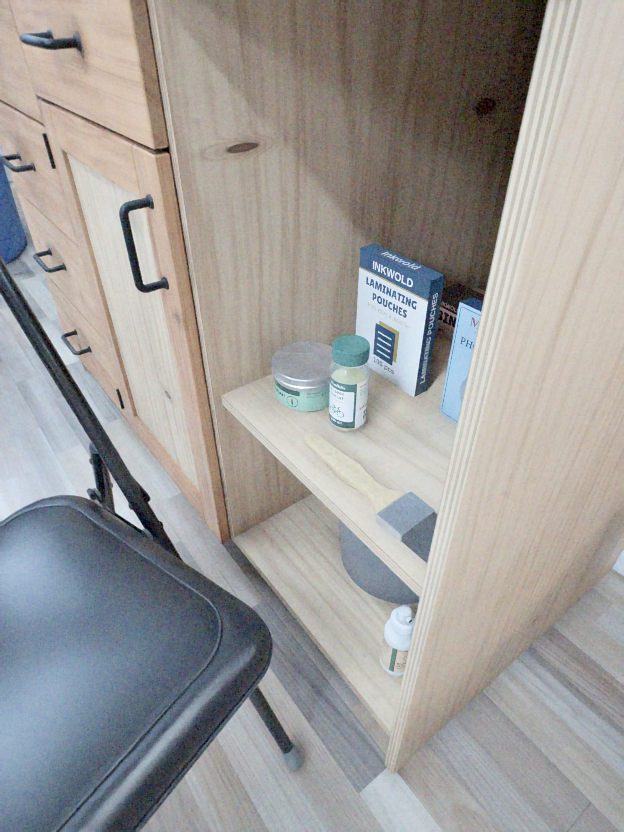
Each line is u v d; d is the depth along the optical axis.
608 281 0.354
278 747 0.775
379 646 0.777
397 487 0.608
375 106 0.660
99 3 0.511
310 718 0.805
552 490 0.517
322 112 0.621
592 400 0.455
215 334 0.689
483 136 0.800
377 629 0.798
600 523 0.728
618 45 0.237
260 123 0.583
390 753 0.718
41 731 0.393
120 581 0.498
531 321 0.318
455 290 0.850
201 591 0.495
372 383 0.763
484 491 0.411
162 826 0.705
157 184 0.563
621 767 0.752
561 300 0.327
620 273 0.359
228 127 0.564
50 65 0.693
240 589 0.975
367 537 0.559
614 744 0.774
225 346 0.708
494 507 0.443
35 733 0.392
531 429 0.405
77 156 0.746
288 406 0.716
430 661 0.564
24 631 0.457
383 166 0.715
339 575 0.870
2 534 0.560
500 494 0.436
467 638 0.609
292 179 0.642
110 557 0.525
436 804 0.720
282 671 0.860
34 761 0.379
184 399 0.782
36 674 0.426
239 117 0.566
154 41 0.493
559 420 0.431
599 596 0.957
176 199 0.581
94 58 0.571
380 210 0.751
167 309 0.690
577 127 0.249
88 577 0.502
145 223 0.657
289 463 0.647
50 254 1.157
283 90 0.579
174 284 0.635
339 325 0.819
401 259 0.676
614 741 0.777
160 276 0.663
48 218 1.067
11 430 1.322
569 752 0.767
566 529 0.630
